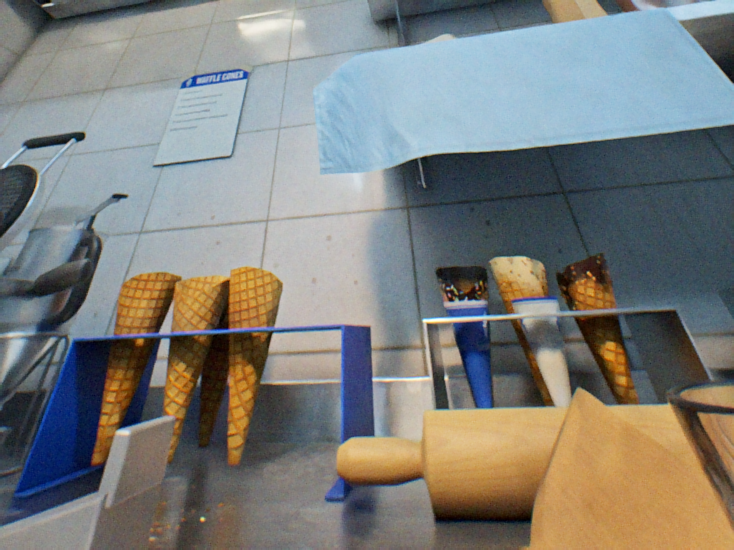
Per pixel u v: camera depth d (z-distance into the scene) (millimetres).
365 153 523
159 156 891
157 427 205
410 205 707
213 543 261
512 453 281
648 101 470
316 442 501
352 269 656
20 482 364
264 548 251
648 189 645
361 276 646
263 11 1183
